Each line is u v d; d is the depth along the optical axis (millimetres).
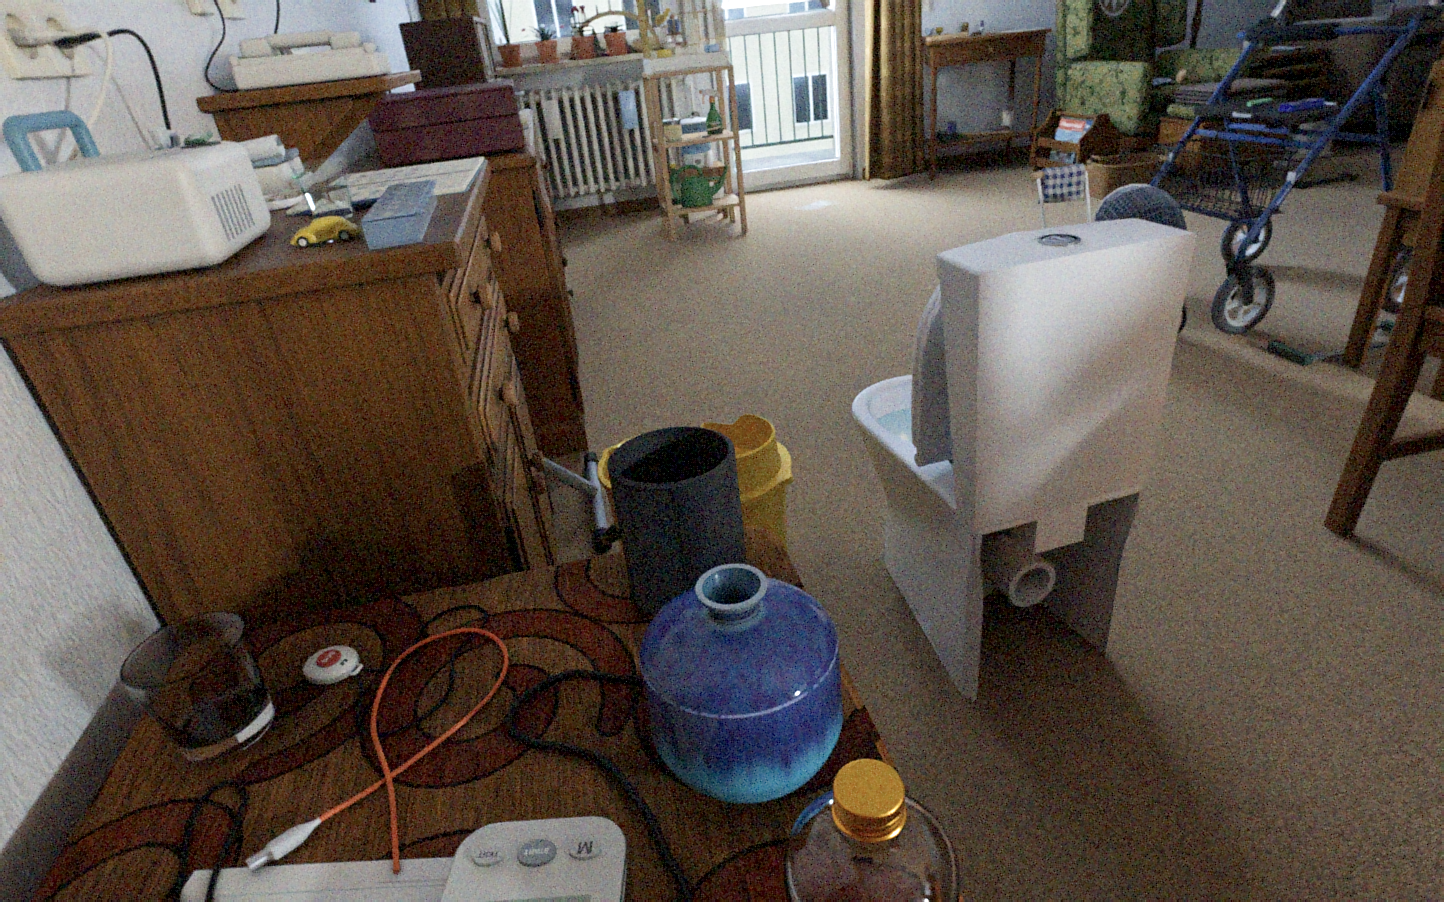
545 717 630
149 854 554
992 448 1014
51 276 673
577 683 660
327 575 838
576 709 634
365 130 2228
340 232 760
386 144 1701
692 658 481
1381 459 1415
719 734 468
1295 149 4311
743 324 2832
